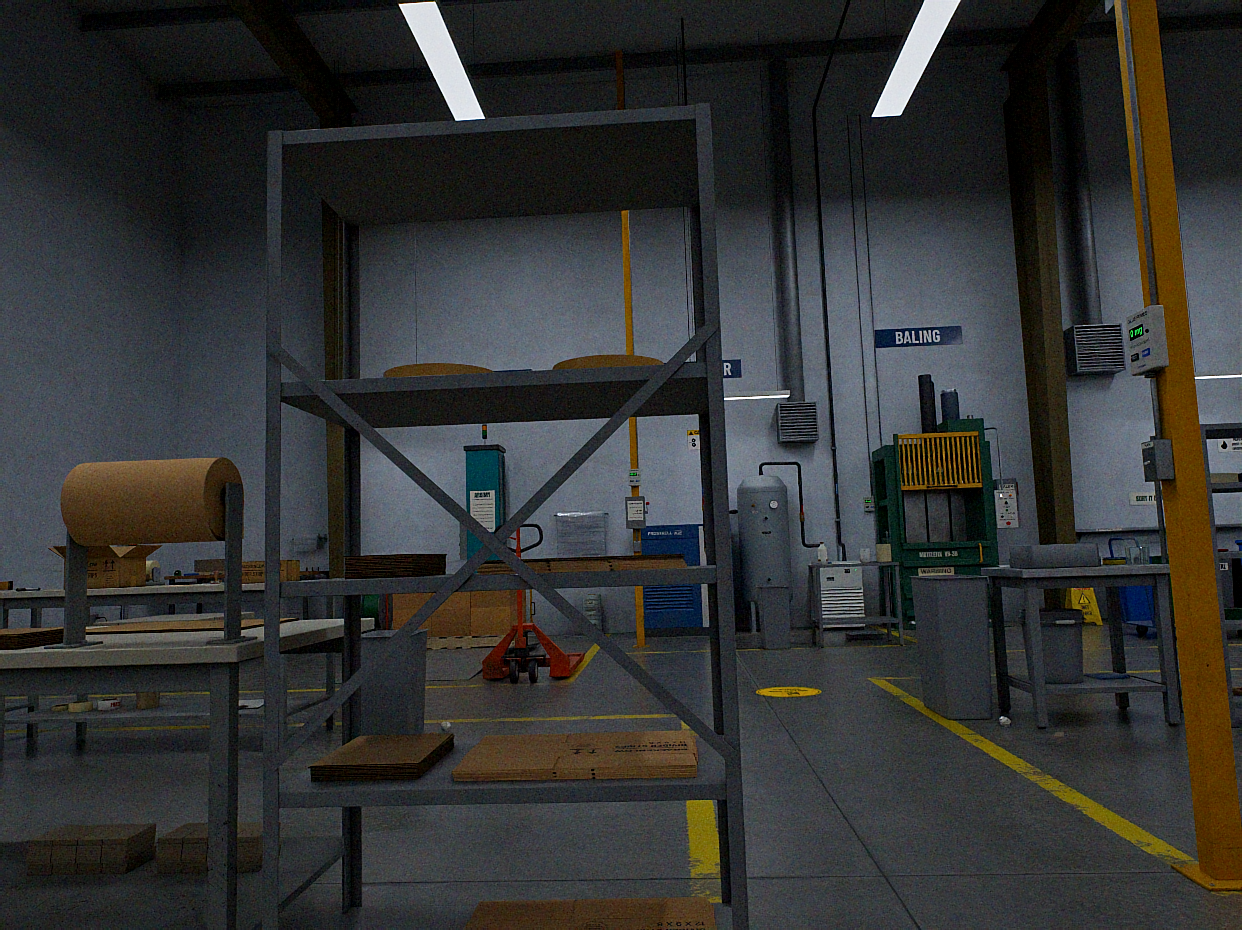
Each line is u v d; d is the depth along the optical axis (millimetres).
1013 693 5488
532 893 2453
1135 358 2569
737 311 11326
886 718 4818
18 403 8767
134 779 3988
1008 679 4802
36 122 9184
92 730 5299
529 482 11266
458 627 8883
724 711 1642
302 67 10315
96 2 9785
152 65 11033
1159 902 2246
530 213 2218
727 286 11368
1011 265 11171
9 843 2417
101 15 9980
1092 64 11371
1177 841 2695
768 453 11117
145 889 2027
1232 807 2371
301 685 7030
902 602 10054
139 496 1768
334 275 10757
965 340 11110
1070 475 10336
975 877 2458
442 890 2499
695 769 1692
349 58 11028
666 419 11240
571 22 10447
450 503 1707
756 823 3020
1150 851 2616
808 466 11070
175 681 1748
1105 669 6385
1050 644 4565
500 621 8864
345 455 2172
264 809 1676
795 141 11508
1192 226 11082
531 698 5954
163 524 1780
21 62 9001
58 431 9328
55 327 9347
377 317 11612
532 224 11612
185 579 11412
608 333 11400
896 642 8728
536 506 1699
